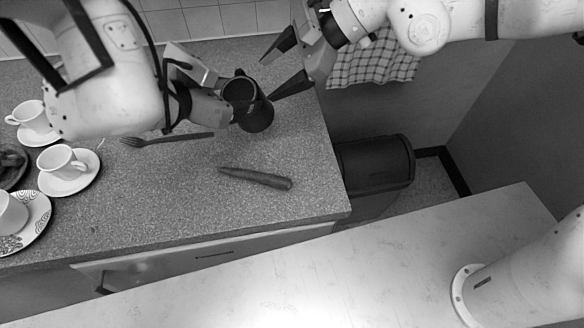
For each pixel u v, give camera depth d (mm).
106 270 654
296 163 682
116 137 719
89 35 265
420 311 531
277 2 874
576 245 312
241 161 684
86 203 625
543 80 1086
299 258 580
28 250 571
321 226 667
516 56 1181
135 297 541
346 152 1203
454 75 1265
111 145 706
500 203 647
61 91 290
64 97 322
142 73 306
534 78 1119
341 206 625
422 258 582
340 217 642
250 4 865
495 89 1305
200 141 714
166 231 593
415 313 529
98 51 271
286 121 750
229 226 599
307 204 627
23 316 963
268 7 881
